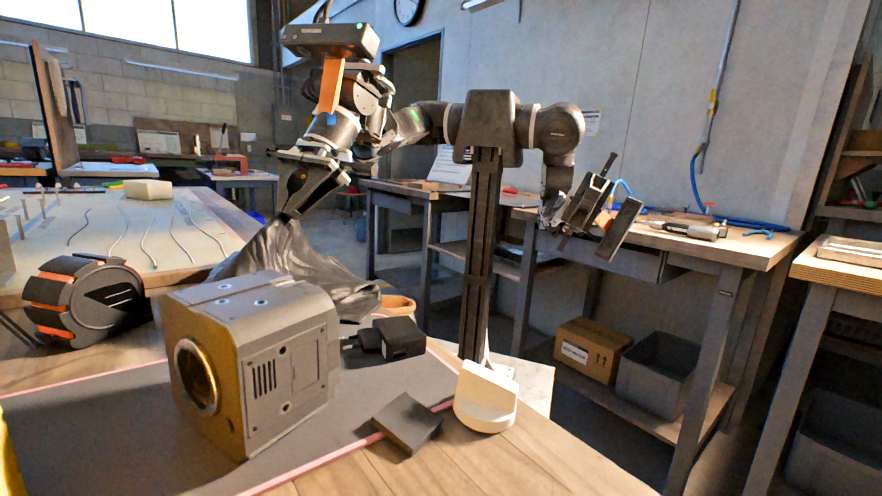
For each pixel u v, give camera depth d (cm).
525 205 160.6
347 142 45.7
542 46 212.4
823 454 98.3
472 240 89.3
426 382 31.1
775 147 139.9
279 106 567.6
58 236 62.2
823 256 90.0
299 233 48.1
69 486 20.0
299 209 43.5
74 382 28.4
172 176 511.8
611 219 66.1
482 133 79.1
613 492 22.0
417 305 266.6
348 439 24.4
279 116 570.6
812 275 83.1
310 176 42.9
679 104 162.7
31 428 23.7
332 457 22.9
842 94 126.2
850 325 138.8
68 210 83.5
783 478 106.0
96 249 56.5
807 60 130.8
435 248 198.6
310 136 43.7
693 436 109.4
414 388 30.2
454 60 269.9
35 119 418.6
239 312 21.5
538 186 225.1
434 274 268.9
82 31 435.8
